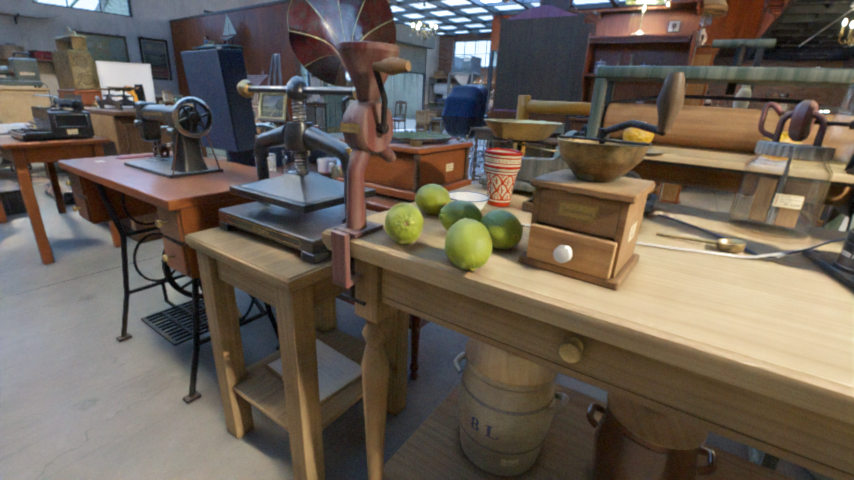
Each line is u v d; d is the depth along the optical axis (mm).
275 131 993
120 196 1536
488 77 10966
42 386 1348
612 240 476
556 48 4291
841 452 360
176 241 1080
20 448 1106
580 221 484
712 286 495
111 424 1213
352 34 1556
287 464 1117
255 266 837
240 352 1126
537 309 458
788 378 335
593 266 477
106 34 6505
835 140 928
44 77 6000
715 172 1085
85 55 2845
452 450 954
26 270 2197
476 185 1041
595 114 1200
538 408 822
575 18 4109
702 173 1103
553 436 1007
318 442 992
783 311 438
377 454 809
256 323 1804
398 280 636
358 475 1095
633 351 413
